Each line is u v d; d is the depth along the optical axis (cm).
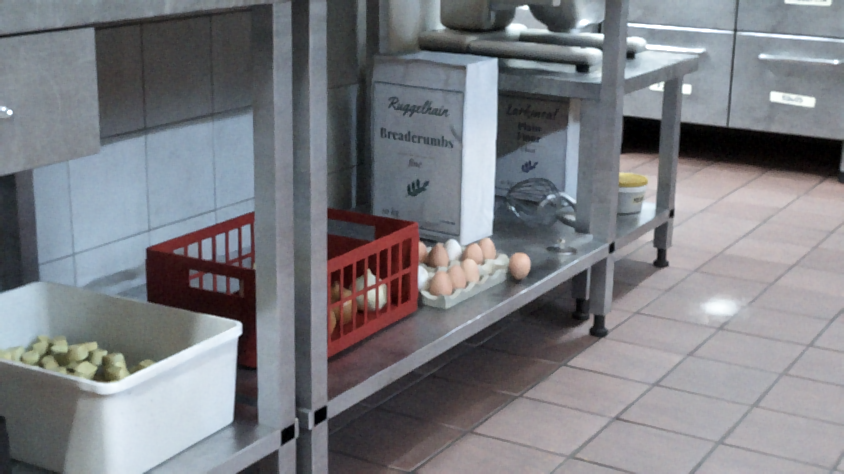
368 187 318.3
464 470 227.7
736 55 453.1
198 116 266.3
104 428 166.8
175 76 258.3
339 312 217.2
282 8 174.5
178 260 213.7
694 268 348.7
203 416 183.5
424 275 246.6
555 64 315.1
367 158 316.5
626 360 281.0
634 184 335.5
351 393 204.7
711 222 395.9
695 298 323.6
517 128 346.9
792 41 442.3
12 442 176.3
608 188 285.7
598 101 292.0
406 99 282.9
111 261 250.7
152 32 250.8
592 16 312.5
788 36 442.7
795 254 363.5
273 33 173.9
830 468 231.3
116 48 243.2
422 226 288.2
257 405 200.2
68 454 171.4
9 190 219.2
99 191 245.0
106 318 200.1
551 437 241.7
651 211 341.7
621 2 274.7
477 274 252.5
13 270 223.1
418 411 252.3
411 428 244.6
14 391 173.1
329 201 311.9
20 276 222.6
